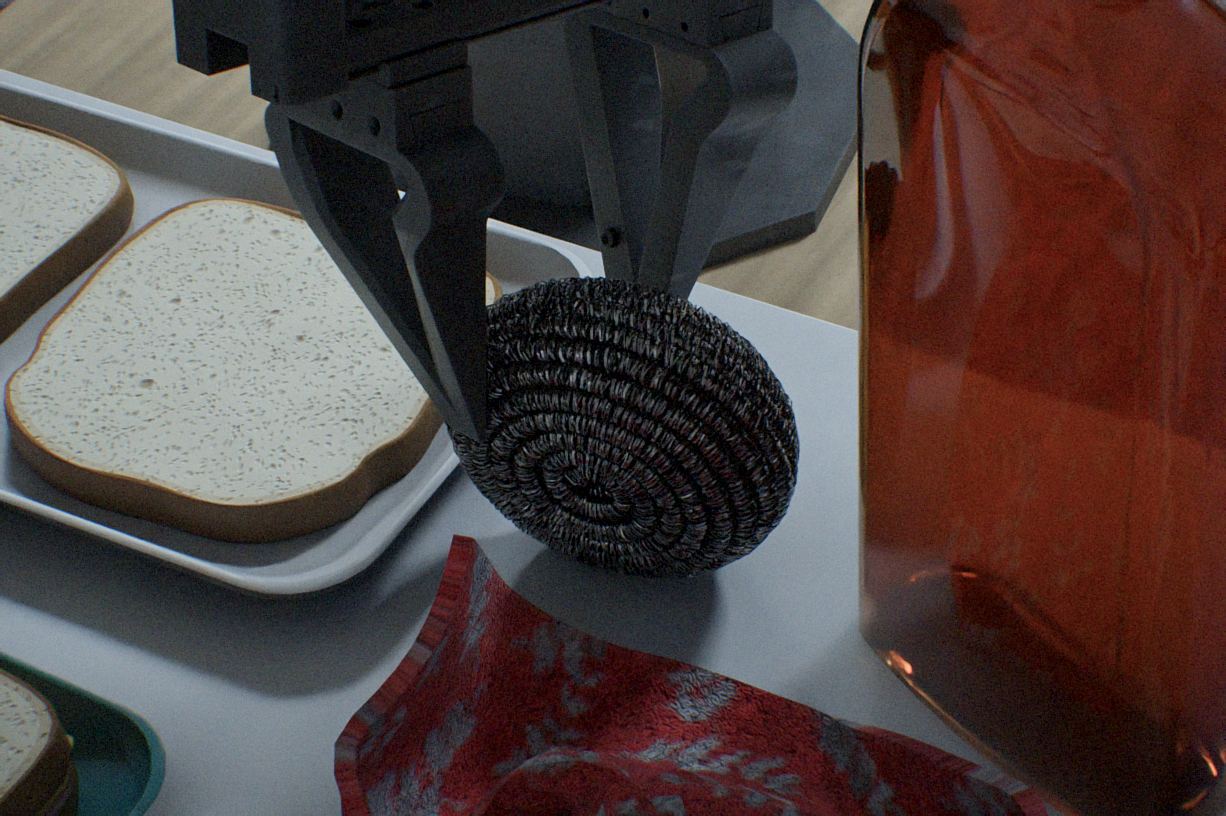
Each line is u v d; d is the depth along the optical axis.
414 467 0.694
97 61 1.123
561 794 0.573
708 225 0.650
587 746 0.622
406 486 0.687
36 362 0.714
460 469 0.699
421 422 0.691
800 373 0.718
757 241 1.009
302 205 0.617
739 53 0.628
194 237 0.748
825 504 0.683
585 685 0.628
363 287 0.622
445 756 0.608
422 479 0.686
